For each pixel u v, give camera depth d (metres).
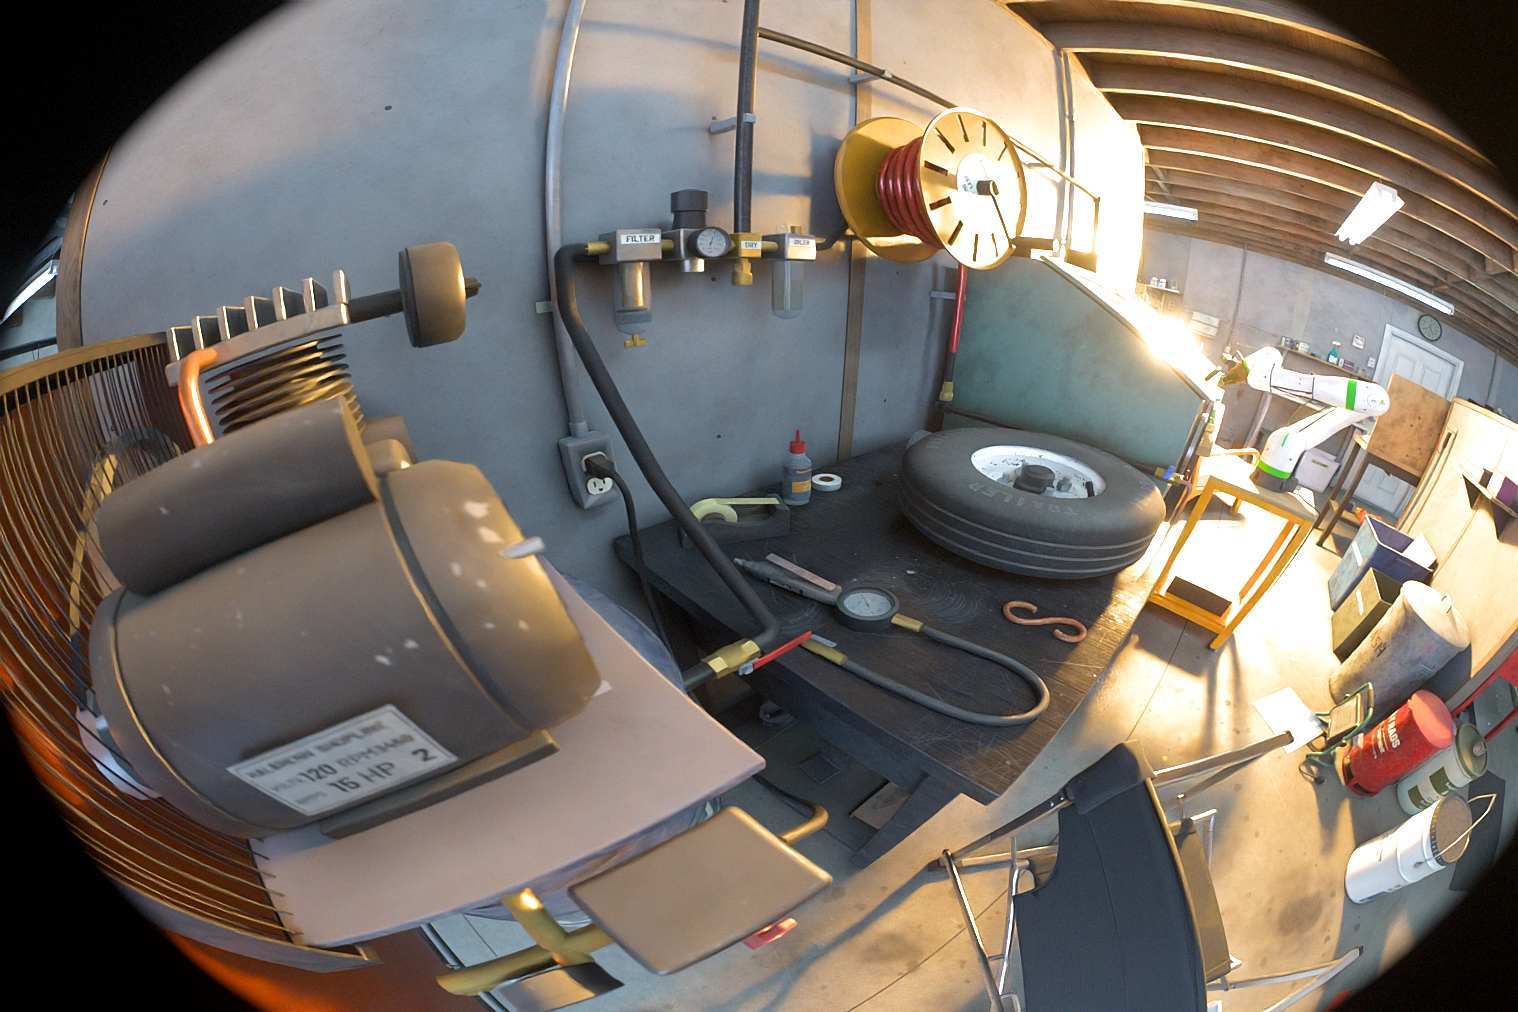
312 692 0.093
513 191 0.368
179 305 0.173
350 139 0.198
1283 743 0.475
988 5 0.445
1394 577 1.243
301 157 0.174
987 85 0.650
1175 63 0.566
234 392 0.175
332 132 0.176
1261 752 0.474
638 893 0.138
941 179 0.490
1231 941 0.386
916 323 0.944
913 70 0.532
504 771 0.173
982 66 0.601
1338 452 2.945
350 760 0.097
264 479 0.093
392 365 0.396
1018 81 0.690
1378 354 2.195
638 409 0.644
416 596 0.120
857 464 0.973
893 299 0.861
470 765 0.166
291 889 0.070
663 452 0.710
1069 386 0.853
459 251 0.375
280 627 0.093
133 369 0.142
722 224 0.560
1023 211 0.645
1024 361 0.894
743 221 0.504
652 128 0.406
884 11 0.389
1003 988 0.378
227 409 0.171
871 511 0.801
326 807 0.091
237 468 0.087
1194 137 1.144
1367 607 1.202
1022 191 0.614
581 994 0.082
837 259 0.721
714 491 0.819
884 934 0.689
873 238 0.639
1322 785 0.773
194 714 0.062
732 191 0.534
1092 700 1.340
